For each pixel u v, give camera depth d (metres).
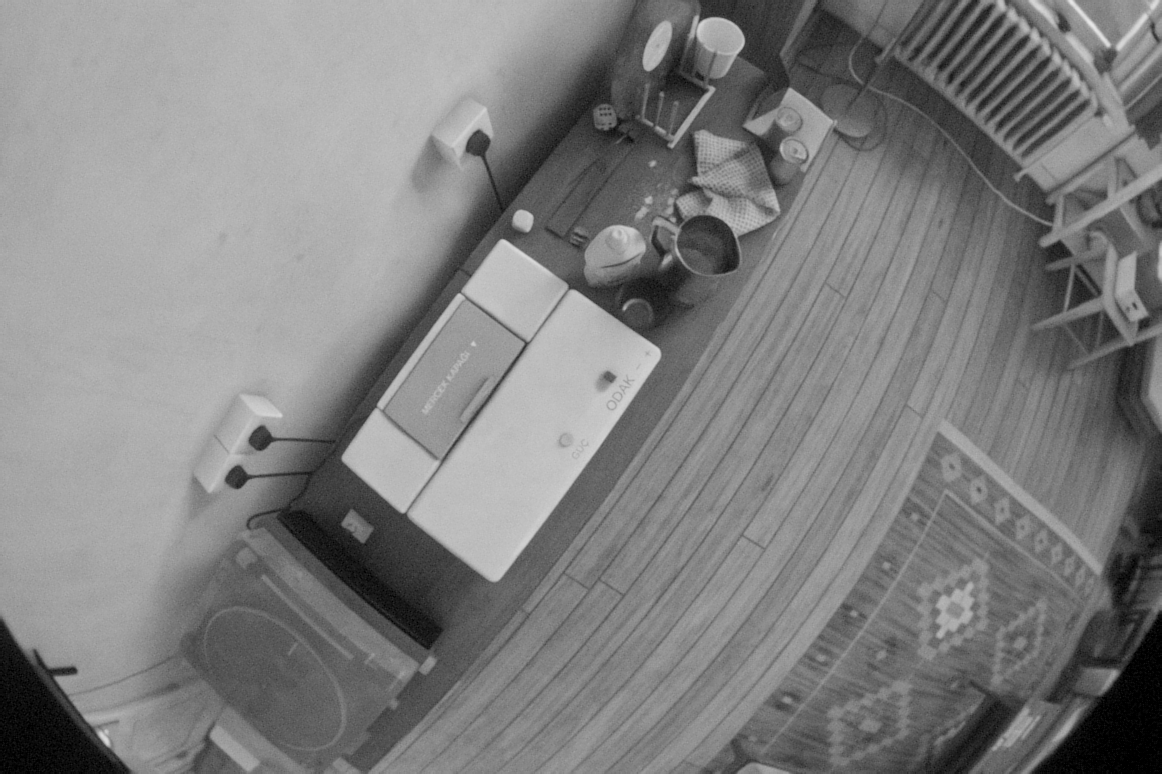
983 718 1.011
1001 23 1.304
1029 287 1.659
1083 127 1.286
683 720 1.294
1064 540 1.347
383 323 0.987
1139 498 1.320
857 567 1.421
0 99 0.159
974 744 0.913
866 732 1.212
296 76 0.459
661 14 0.839
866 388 1.581
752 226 0.944
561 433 0.764
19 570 0.242
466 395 0.774
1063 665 1.111
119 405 0.426
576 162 1.003
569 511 0.839
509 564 0.717
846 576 1.415
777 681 1.321
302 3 0.406
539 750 1.267
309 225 0.623
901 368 1.595
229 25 0.347
